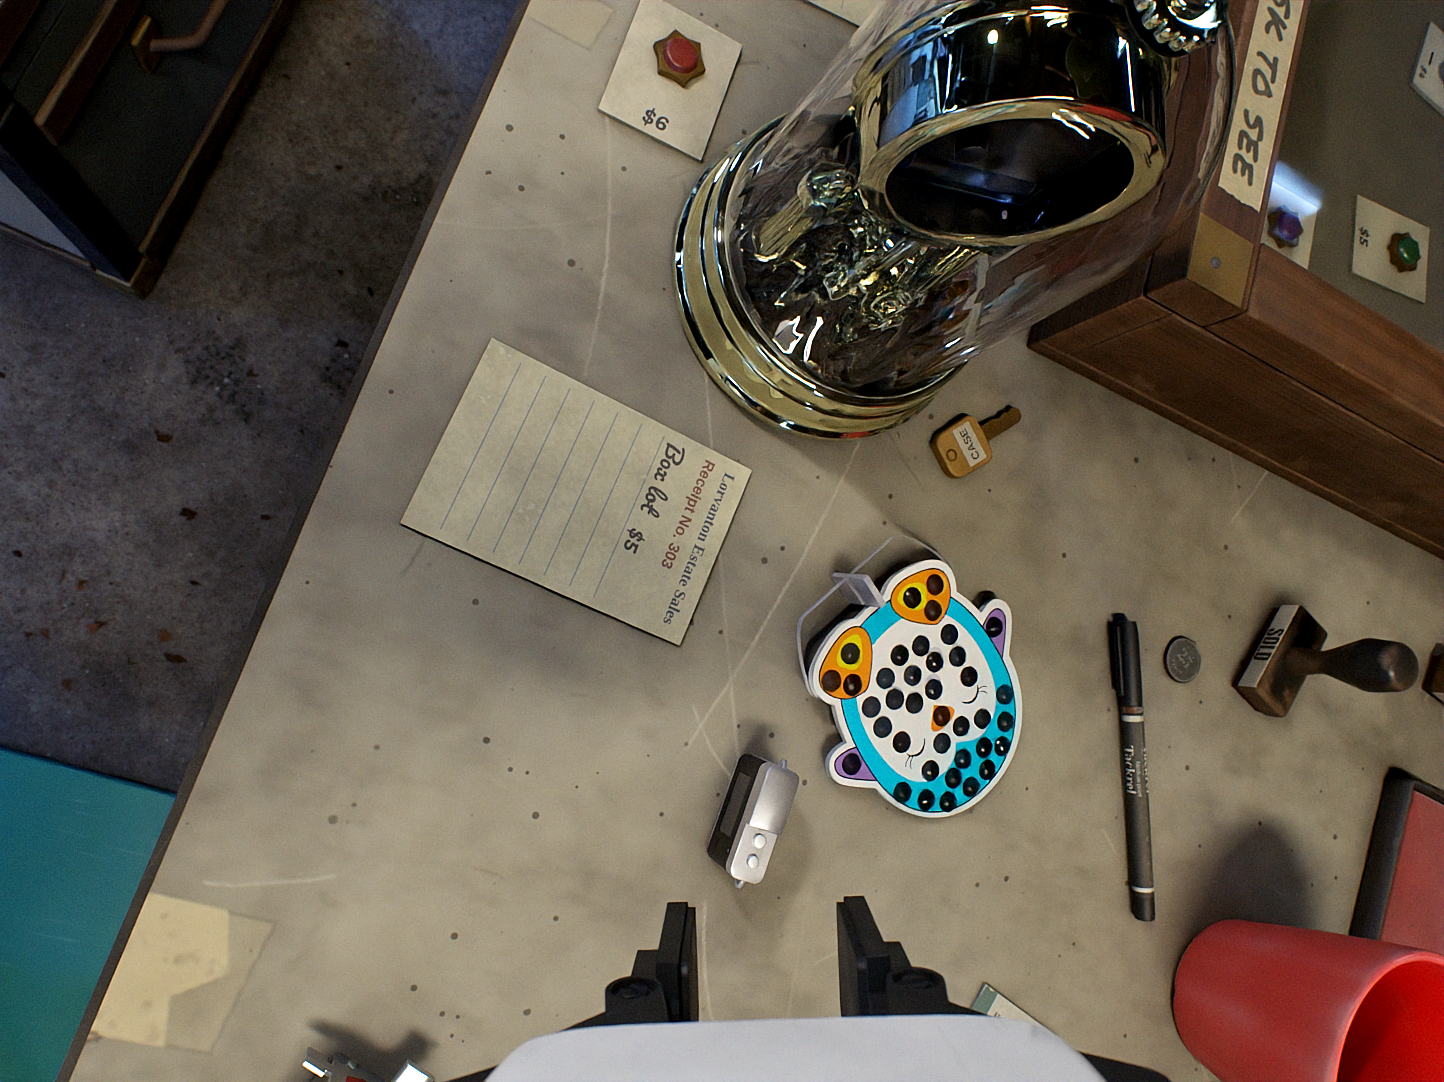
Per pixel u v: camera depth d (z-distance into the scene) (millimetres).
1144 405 463
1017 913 418
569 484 361
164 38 760
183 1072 302
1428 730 523
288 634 324
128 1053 297
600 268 374
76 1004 885
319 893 321
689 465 378
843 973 209
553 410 361
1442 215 538
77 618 921
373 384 340
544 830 349
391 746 333
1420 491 460
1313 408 414
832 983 385
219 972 308
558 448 360
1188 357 405
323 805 323
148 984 301
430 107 1082
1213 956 430
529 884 346
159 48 760
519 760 348
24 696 900
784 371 353
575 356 367
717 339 366
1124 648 440
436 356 349
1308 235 494
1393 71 533
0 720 892
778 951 377
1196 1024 425
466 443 348
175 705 945
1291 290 367
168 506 957
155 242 918
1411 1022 409
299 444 1005
